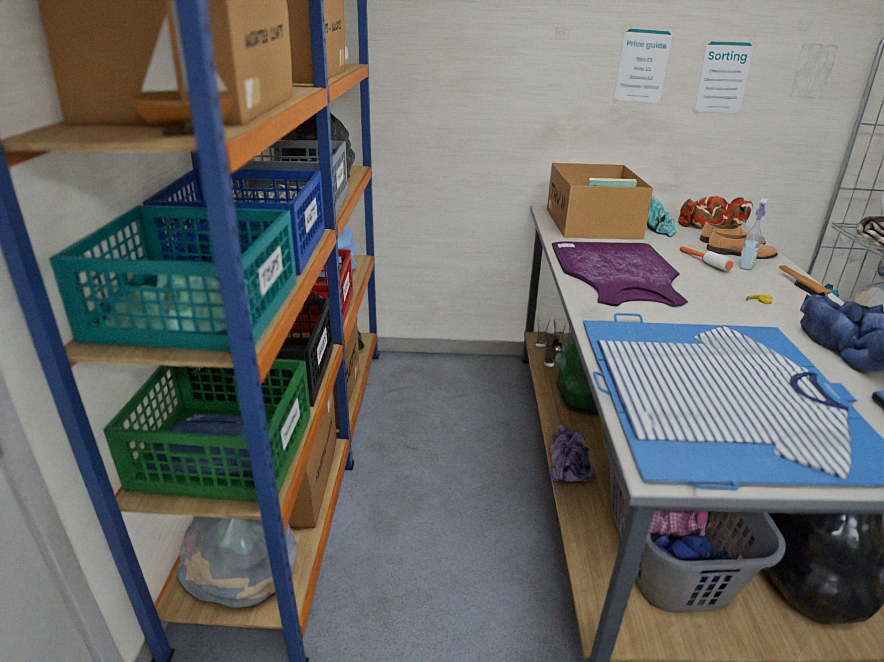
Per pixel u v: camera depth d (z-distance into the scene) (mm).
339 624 1820
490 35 2506
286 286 1467
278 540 1402
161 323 1298
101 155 1393
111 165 1438
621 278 2052
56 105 1218
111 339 1251
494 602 1903
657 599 1644
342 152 2159
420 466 2469
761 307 1911
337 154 2049
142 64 1097
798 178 2757
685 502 1155
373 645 1761
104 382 1446
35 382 1192
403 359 3212
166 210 1468
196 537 1652
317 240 1805
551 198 2688
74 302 1211
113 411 1490
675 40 2489
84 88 1120
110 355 1221
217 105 945
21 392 1151
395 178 2823
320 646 1753
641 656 1536
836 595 1531
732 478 1182
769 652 1544
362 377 2761
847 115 2608
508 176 2802
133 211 1441
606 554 1836
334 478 2167
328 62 1914
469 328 3209
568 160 2756
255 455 1273
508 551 2088
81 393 1352
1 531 1100
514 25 2484
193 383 1780
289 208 1512
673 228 2498
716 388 1461
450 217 2909
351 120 2697
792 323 1816
